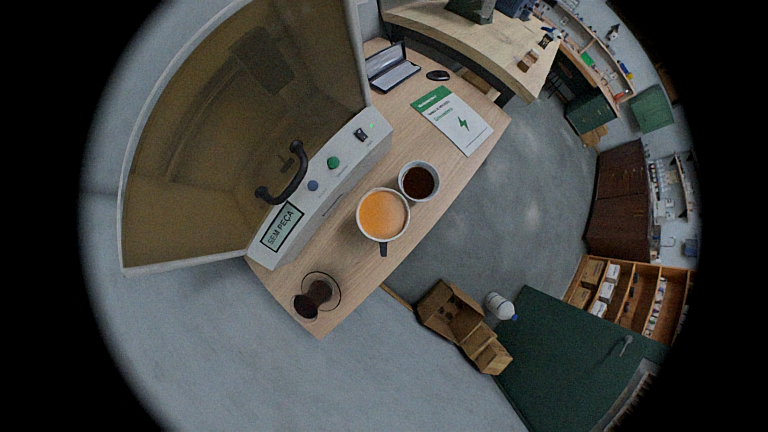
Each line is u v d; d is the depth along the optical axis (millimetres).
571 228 1103
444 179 312
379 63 290
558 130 1176
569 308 538
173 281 107
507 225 1105
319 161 202
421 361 509
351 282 299
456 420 230
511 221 1107
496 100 346
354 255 303
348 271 301
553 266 1080
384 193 218
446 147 316
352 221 307
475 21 238
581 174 1145
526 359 576
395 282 1081
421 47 528
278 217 199
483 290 1074
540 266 1082
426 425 194
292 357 221
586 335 313
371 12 241
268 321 254
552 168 1141
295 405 126
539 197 1121
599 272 747
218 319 153
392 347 500
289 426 81
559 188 1129
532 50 215
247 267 322
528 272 1080
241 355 139
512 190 1122
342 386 229
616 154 736
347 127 202
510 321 953
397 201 218
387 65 309
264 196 147
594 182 1142
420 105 319
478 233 1101
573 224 1106
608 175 868
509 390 483
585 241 1093
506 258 1089
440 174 312
